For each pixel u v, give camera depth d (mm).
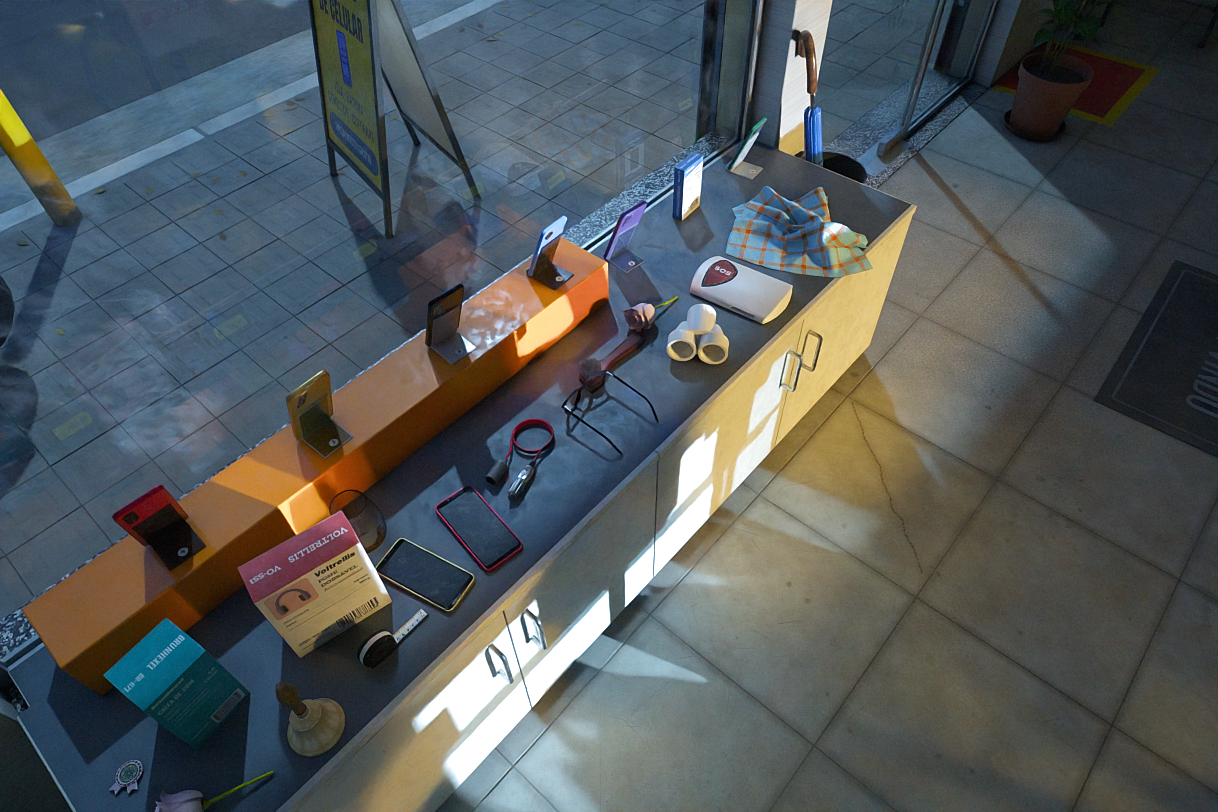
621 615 1826
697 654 1760
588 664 1752
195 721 1084
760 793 1569
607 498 1373
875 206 1904
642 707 1686
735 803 1558
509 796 1578
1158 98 3261
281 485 1276
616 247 1771
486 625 1241
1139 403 2191
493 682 1389
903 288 2538
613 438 1459
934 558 1900
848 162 2196
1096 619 1787
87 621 1129
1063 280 2541
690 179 1824
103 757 1110
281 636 1222
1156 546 1904
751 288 1669
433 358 1456
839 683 1708
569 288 1573
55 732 1135
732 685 1712
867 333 2182
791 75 1962
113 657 1145
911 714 1661
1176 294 2476
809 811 1545
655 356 1595
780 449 2128
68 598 1154
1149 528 1936
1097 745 1610
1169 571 1859
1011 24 3153
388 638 1170
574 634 1589
